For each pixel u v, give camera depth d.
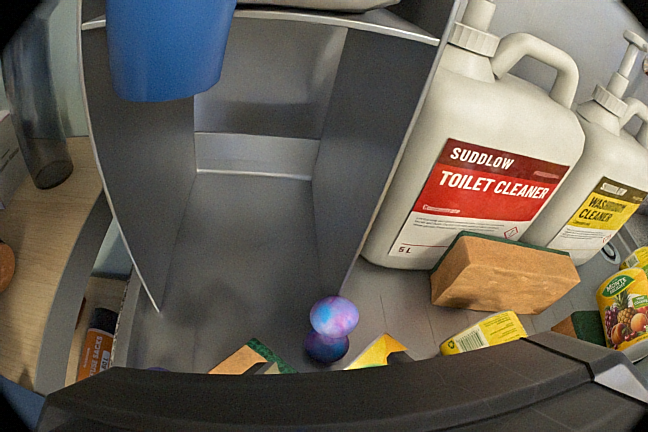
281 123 0.421
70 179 0.307
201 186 0.401
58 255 0.237
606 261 0.447
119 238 0.569
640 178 0.269
